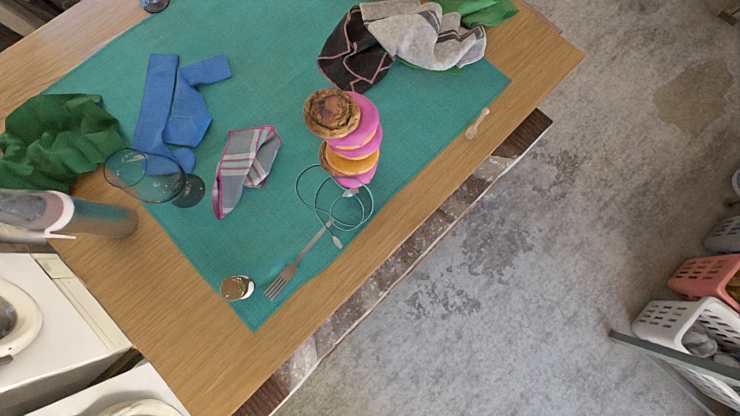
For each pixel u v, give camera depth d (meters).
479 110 0.656
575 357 1.463
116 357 1.325
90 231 0.541
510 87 0.667
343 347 1.479
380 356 1.470
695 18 1.812
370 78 0.655
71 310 1.277
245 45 0.690
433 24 0.632
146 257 0.601
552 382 1.443
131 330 0.575
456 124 0.650
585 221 1.590
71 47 0.691
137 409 1.023
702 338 1.293
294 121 0.653
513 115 0.654
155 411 1.112
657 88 1.732
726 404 1.334
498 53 0.684
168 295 0.587
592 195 1.616
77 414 0.965
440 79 0.670
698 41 1.784
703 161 1.647
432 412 1.421
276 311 0.580
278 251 0.588
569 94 1.730
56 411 0.934
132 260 0.600
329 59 0.680
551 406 1.423
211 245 0.604
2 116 0.659
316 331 0.649
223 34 0.695
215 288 0.587
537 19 0.700
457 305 1.513
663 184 1.625
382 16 0.692
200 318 0.578
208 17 0.704
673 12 1.822
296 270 0.589
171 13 0.706
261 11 0.707
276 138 0.642
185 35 0.696
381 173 0.630
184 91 0.651
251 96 0.666
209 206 0.619
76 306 1.304
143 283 0.592
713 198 1.608
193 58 0.684
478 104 0.658
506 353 1.468
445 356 1.468
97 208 0.539
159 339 0.572
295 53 0.685
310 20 0.702
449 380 1.447
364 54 0.659
